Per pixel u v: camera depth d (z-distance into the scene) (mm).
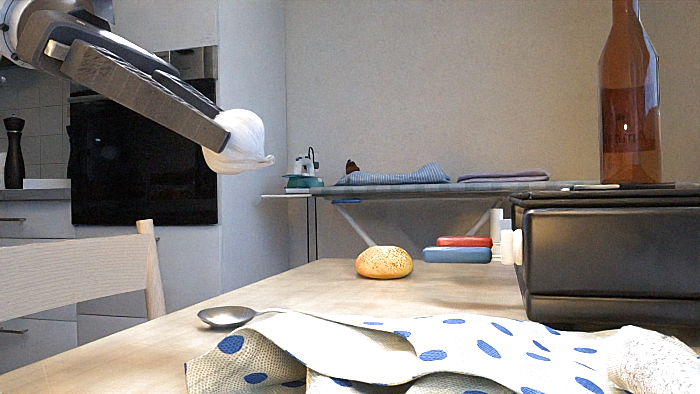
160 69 425
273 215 2064
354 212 2134
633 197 339
